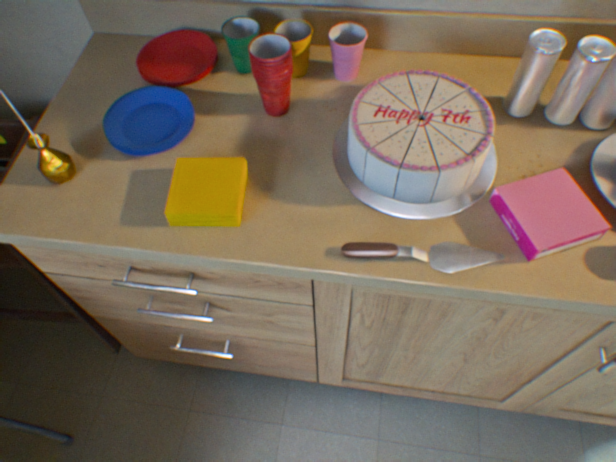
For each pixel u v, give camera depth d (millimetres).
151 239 824
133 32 1123
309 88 1005
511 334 953
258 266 794
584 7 930
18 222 855
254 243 810
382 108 839
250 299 987
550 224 757
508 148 895
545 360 1044
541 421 1479
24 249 946
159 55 1066
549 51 804
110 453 1485
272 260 791
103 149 939
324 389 1559
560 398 1231
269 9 1018
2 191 895
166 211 807
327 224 824
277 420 1515
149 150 928
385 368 1270
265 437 1490
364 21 1007
